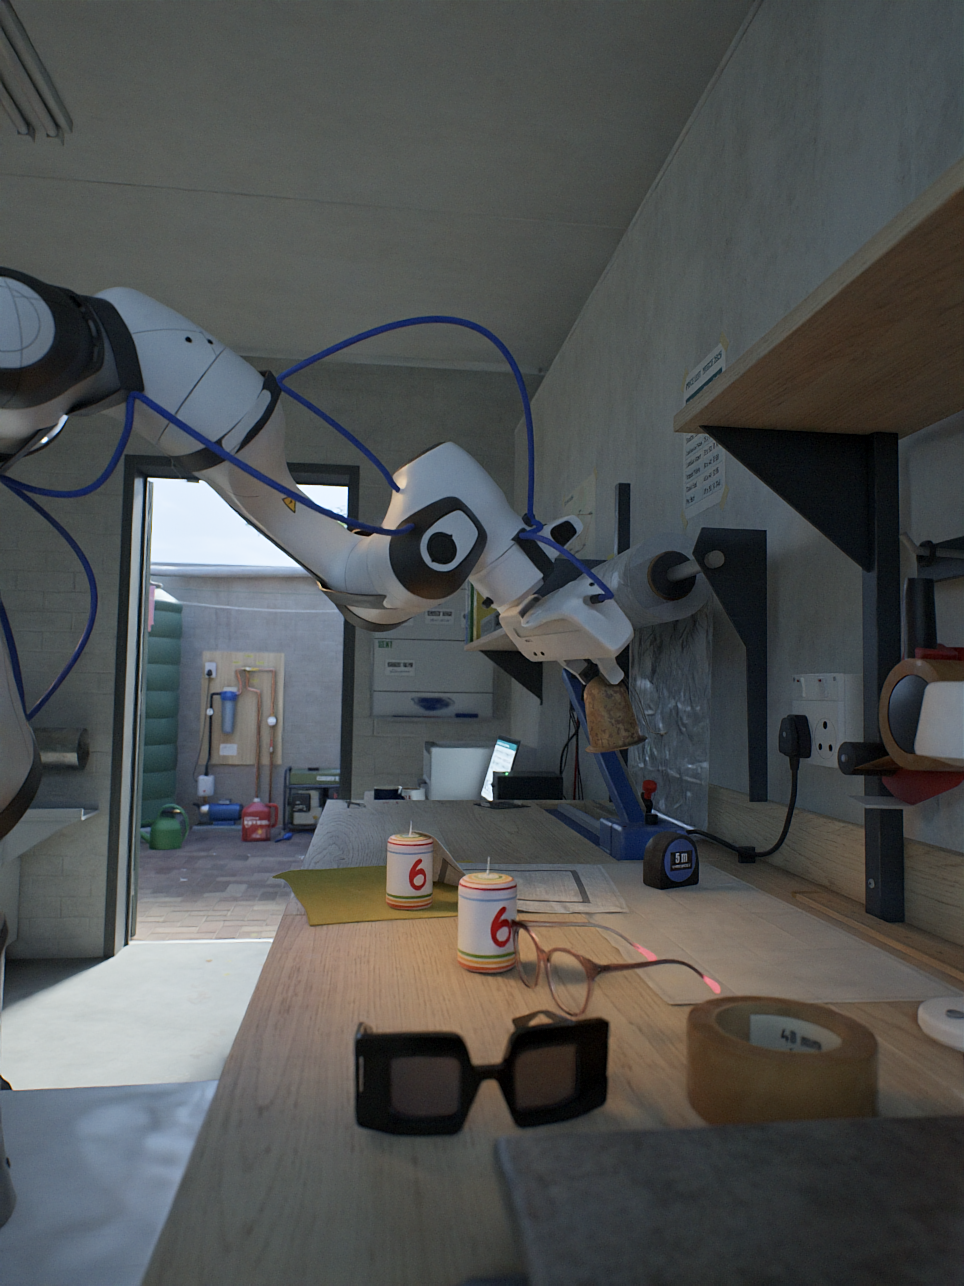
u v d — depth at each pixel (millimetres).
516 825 1604
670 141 2334
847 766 921
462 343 3713
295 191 2599
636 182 2524
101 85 2154
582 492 2630
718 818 1467
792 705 1208
